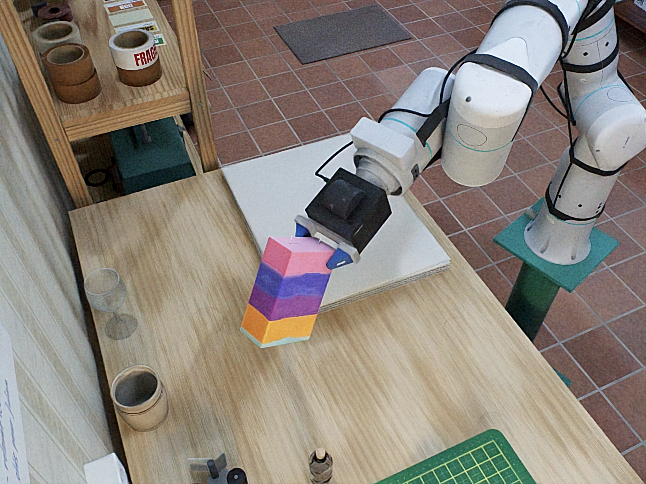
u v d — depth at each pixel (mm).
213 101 3063
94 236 1391
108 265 1333
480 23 3624
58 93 1374
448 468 1031
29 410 622
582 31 1067
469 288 1297
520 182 2668
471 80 758
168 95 1412
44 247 1061
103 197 1780
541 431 1080
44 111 1302
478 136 792
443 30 3564
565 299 2235
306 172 1502
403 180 873
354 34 3507
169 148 1670
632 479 1024
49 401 721
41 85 1260
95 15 1666
